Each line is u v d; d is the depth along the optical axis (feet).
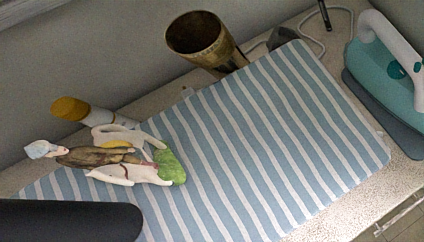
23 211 0.605
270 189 0.931
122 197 0.921
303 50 1.127
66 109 1.056
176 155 0.972
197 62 0.992
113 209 0.811
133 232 0.851
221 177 0.945
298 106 1.039
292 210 0.908
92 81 1.275
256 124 1.013
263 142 0.989
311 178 0.945
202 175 0.947
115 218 0.799
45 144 0.563
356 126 1.012
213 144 0.986
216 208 0.909
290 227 0.895
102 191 0.928
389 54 1.239
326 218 1.253
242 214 0.903
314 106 1.039
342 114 1.028
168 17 1.250
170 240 0.875
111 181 0.653
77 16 1.046
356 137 0.997
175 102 1.452
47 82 1.165
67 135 1.419
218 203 0.915
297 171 0.953
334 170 0.955
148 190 0.929
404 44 0.993
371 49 1.248
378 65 1.219
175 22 0.999
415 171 1.330
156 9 1.193
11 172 1.320
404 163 1.343
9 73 1.060
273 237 0.881
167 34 0.979
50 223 0.641
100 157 0.672
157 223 0.893
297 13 1.694
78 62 1.175
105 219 0.770
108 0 1.064
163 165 0.888
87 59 1.187
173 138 0.994
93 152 0.652
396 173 1.326
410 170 1.331
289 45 1.136
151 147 0.982
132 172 0.727
